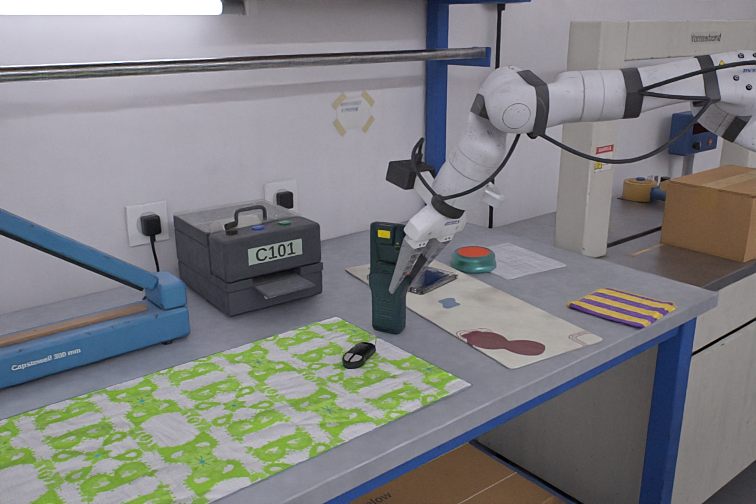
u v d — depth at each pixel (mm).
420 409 985
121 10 1263
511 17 2009
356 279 1485
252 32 1520
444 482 1648
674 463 1513
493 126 1027
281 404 999
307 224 1338
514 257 1609
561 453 1915
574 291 1410
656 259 1751
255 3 1415
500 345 1169
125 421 959
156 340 1169
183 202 1511
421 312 1305
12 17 1230
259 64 1333
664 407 1461
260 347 1176
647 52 1690
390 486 1635
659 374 1455
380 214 1870
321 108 1676
